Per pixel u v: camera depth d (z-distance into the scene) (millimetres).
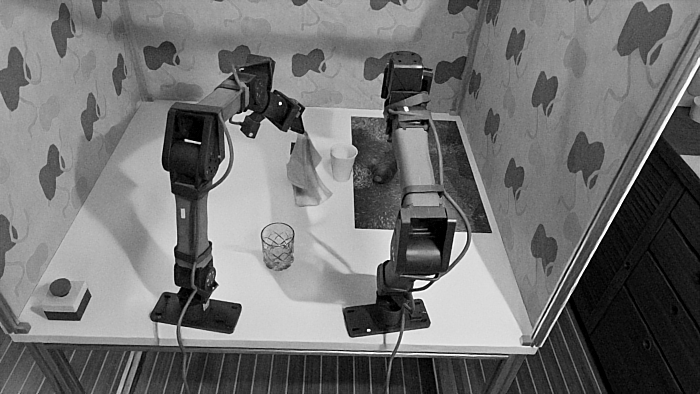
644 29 781
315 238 1319
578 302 2162
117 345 1112
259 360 1978
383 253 1293
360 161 1581
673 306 1592
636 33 801
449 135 1722
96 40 1407
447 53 1687
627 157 786
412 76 924
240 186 1459
